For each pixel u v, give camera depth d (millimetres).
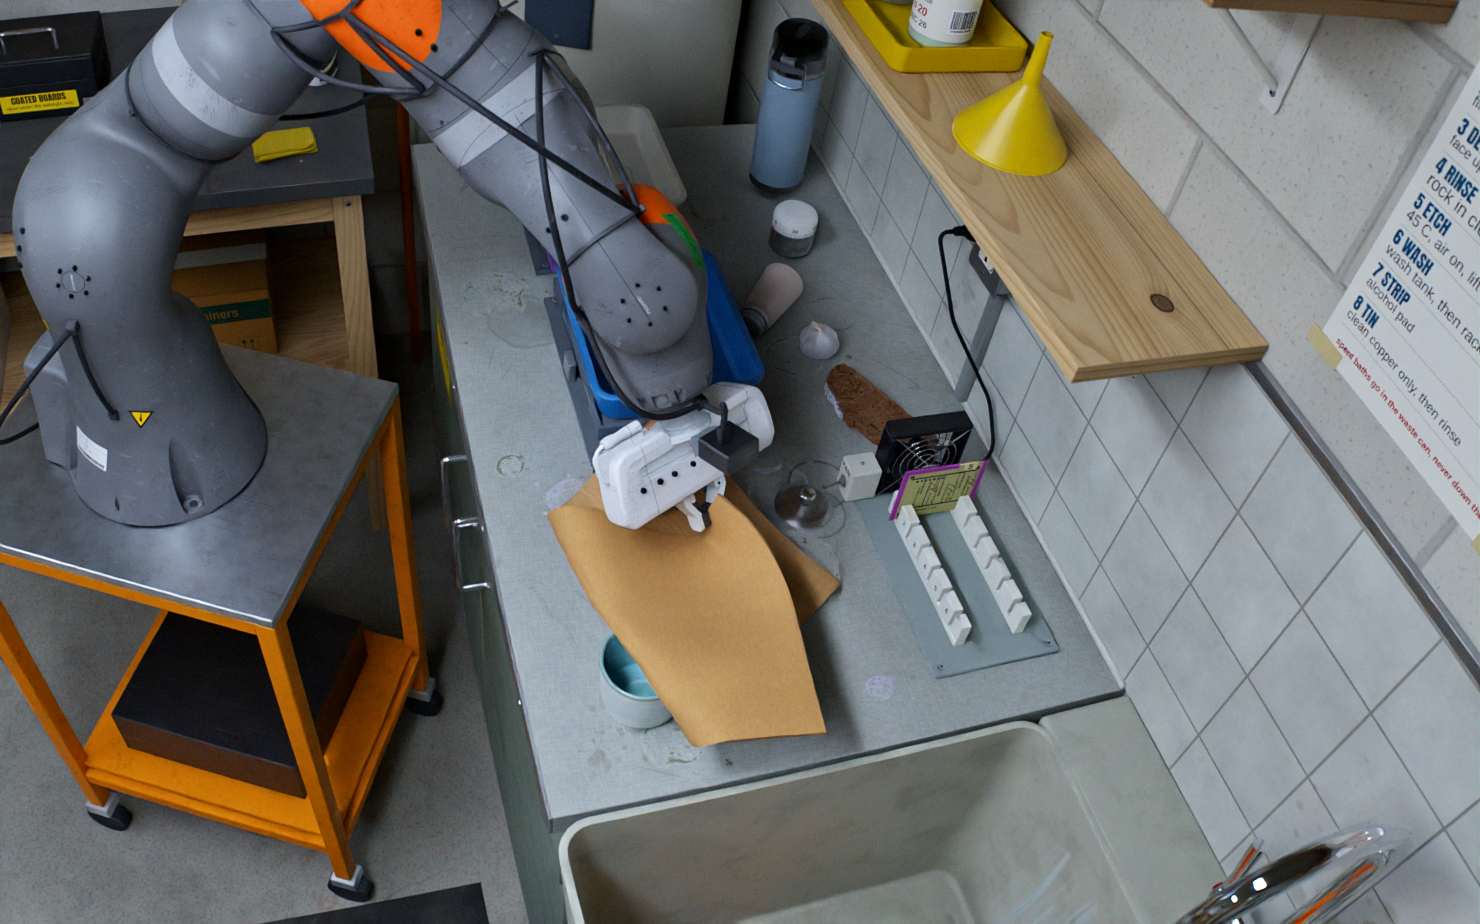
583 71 1780
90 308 1079
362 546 2316
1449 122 782
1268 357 1002
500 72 971
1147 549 1193
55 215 1032
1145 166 1124
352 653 1821
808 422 1457
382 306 2654
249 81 992
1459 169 781
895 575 1310
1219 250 1042
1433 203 807
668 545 1217
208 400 1288
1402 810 897
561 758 1108
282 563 1309
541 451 1360
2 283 2209
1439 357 822
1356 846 757
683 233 1081
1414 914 891
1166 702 1191
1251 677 1061
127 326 1118
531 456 1353
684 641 1098
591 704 1152
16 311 2164
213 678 1722
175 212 1123
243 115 1016
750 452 1130
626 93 1827
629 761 1117
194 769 1722
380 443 1574
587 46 1739
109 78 1811
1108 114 1167
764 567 1171
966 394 1503
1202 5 1011
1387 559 890
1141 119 1119
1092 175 1132
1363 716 931
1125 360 949
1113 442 1227
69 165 1045
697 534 1246
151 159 1100
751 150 1839
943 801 1279
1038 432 1364
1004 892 1306
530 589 1231
